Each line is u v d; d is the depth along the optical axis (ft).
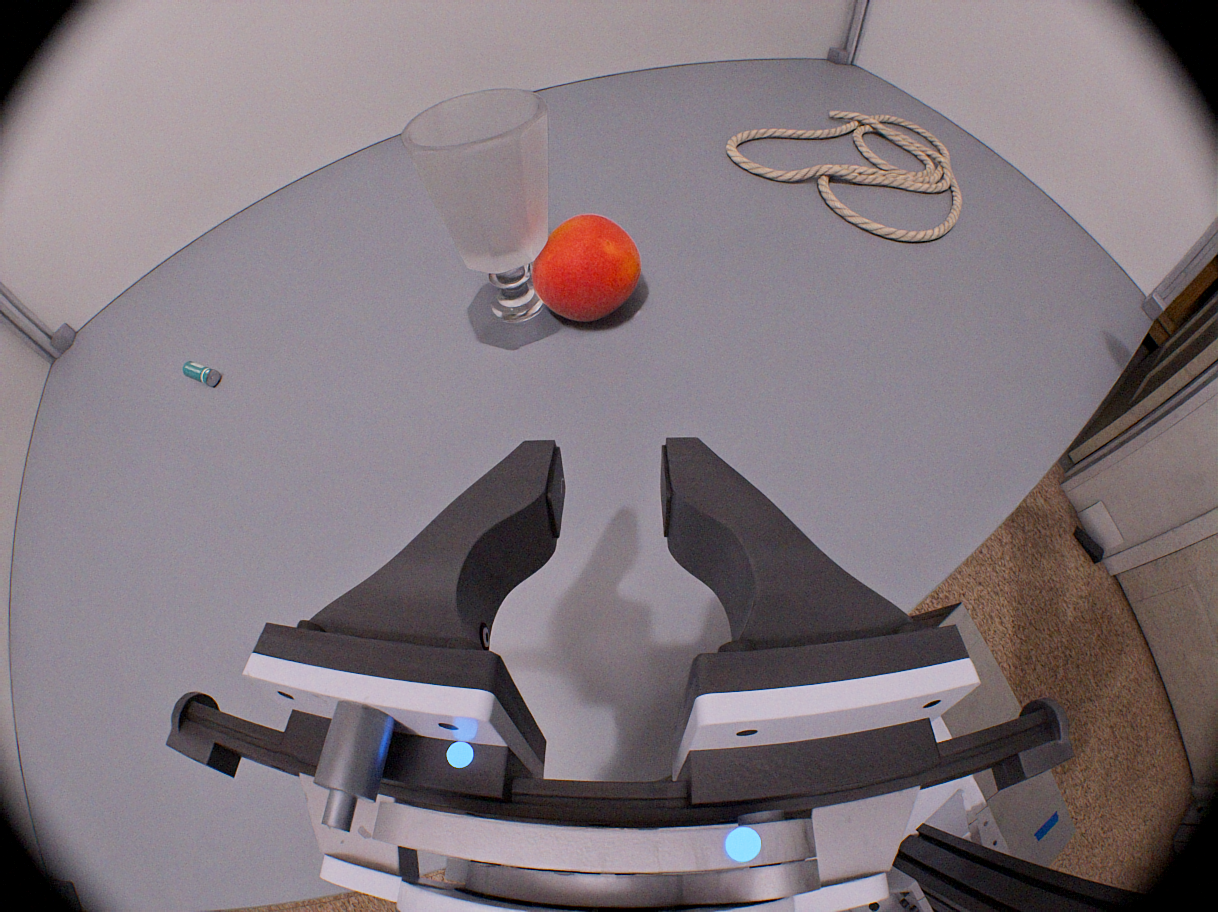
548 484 0.350
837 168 1.257
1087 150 1.125
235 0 0.778
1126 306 1.129
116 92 0.741
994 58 1.268
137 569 0.800
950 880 0.754
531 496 0.329
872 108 1.682
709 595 0.776
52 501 0.890
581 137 1.457
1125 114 0.847
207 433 0.963
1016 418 0.908
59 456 0.968
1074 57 0.902
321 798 0.183
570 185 1.306
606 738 0.678
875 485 0.851
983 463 0.860
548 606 0.777
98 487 0.906
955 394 0.941
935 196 1.329
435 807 0.193
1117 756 2.021
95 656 0.692
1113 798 1.851
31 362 1.067
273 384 1.017
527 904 0.173
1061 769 2.120
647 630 0.754
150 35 0.676
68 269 1.060
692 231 1.187
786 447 0.894
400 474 0.894
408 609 0.249
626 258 0.892
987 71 1.350
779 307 1.057
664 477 0.358
